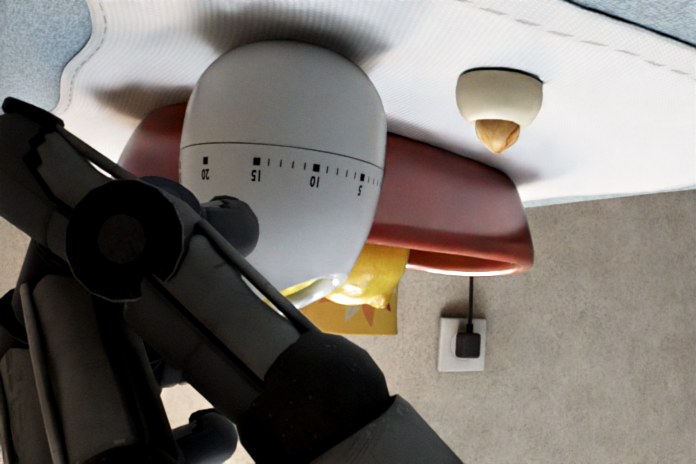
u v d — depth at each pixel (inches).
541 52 8.18
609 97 9.83
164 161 9.88
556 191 18.23
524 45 7.96
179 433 5.98
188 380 3.71
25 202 3.40
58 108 10.86
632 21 7.28
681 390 60.01
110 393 3.56
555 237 51.46
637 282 56.96
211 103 7.01
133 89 9.82
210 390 3.66
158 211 3.59
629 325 56.15
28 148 3.45
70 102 10.49
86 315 3.85
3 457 3.81
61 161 3.55
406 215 11.83
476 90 8.74
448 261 18.14
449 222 12.77
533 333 49.74
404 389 42.78
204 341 3.61
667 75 8.80
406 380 42.91
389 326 22.44
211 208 5.43
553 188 17.76
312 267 7.42
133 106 10.77
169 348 3.60
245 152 6.91
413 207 12.03
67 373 3.59
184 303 3.60
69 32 7.53
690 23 7.26
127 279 3.51
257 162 6.92
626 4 6.86
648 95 9.71
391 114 11.18
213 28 7.46
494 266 17.52
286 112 7.05
